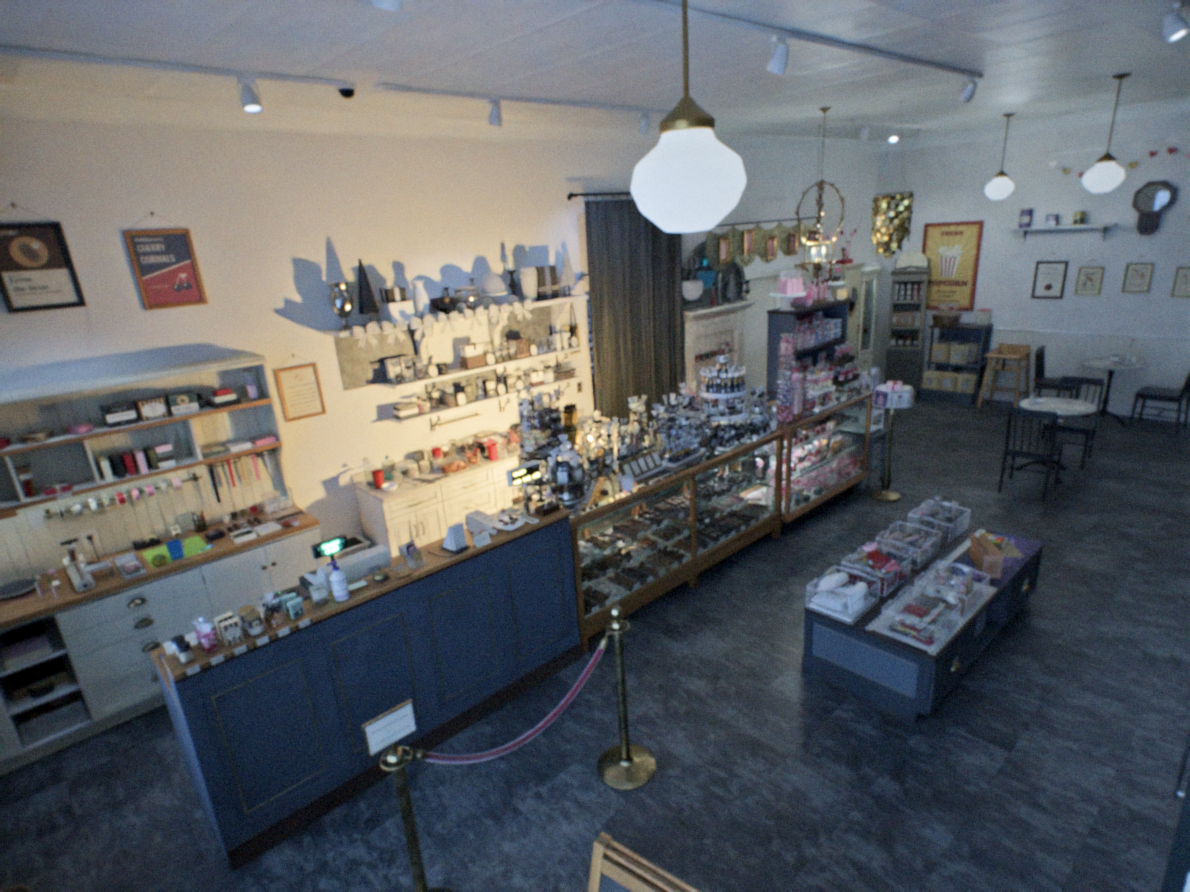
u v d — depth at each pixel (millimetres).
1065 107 7683
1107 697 3977
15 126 3830
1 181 3834
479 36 3292
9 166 3844
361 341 5066
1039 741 3686
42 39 2990
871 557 4478
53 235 4016
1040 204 8939
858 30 3667
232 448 4731
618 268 6929
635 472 4974
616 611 3342
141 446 4511
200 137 4409
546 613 4327
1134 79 6124
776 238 7409
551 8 2934
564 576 4366
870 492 7005
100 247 4175
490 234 5981
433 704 3848
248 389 4775
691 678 4351
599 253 6722
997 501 6608
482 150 5772
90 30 2916
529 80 4302
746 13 3227
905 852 3105
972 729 3794
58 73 3553
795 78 4842
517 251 6206
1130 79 6108
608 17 3122
